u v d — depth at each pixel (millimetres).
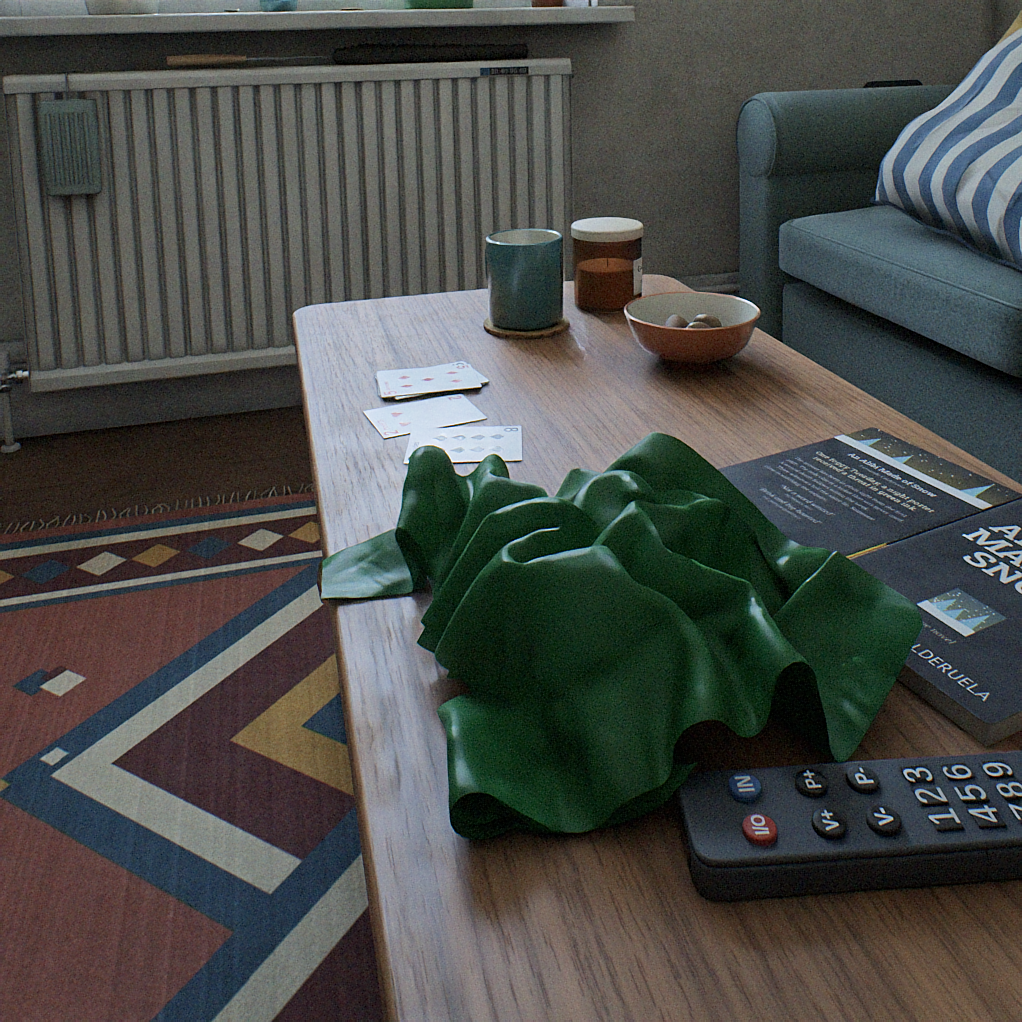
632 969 349
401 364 976
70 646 1278
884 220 1627
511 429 810
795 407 847
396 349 1022
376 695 494
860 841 380
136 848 960
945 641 507
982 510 636
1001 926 362
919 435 786
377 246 2012
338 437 806
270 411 2064
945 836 381
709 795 404
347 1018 791
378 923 370
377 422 832
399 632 545
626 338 1041
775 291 1850
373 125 1982
